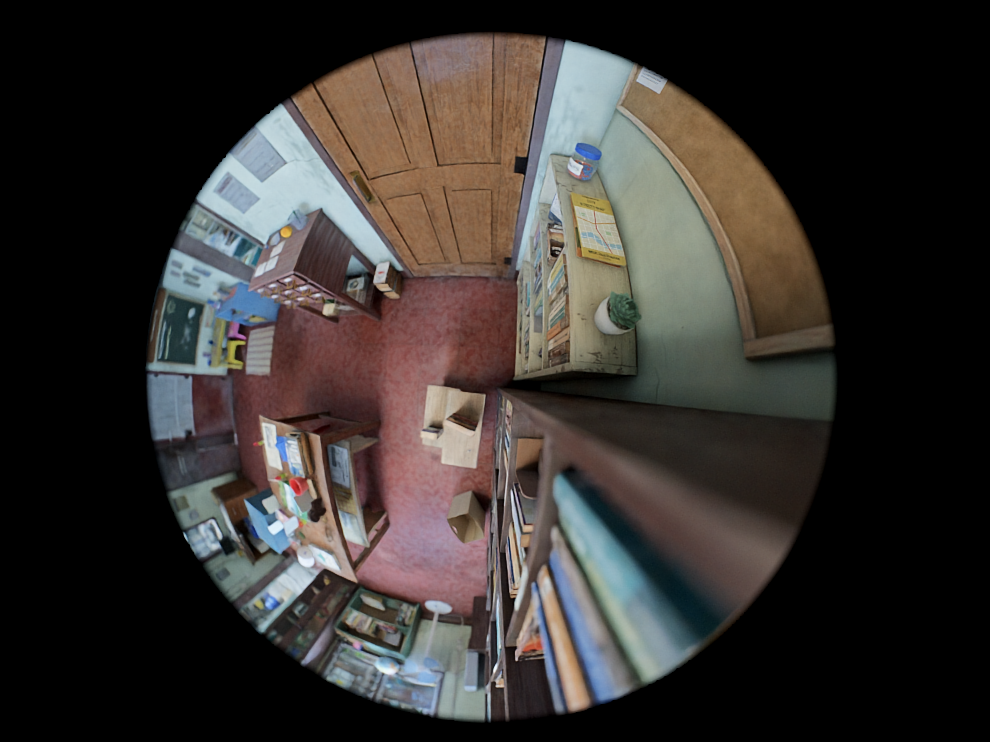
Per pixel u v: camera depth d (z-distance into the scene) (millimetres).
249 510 627
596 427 121
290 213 535
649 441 80
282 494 737
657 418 150
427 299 1568
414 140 385
